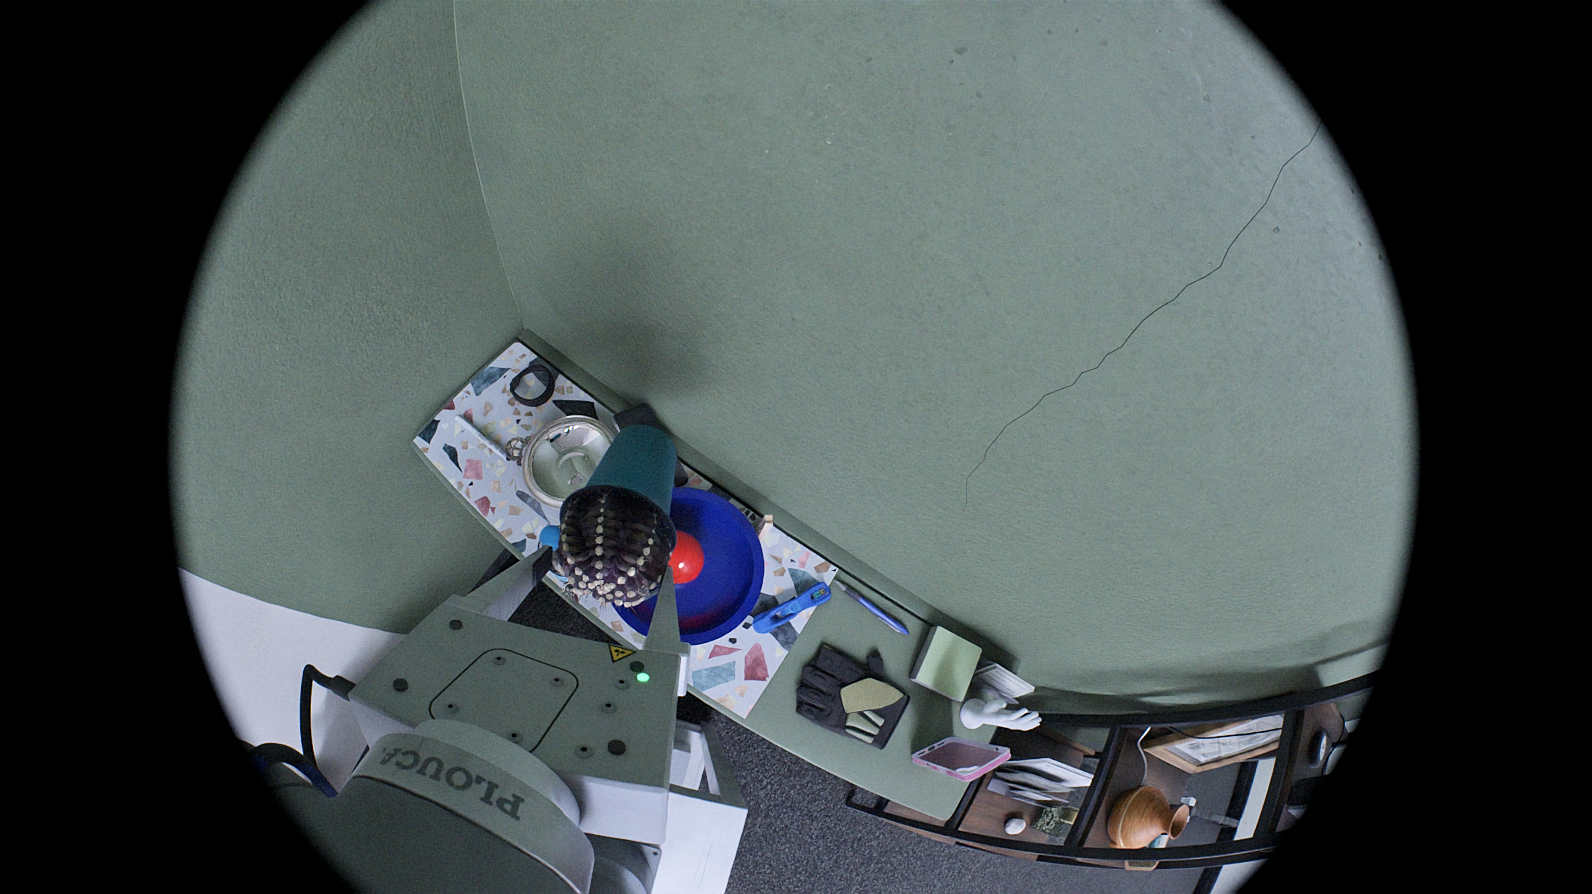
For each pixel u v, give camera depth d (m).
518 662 0.142
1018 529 0.403
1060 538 0.377
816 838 1.010
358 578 0.554
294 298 0.262
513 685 0.128
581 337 0.606
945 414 0.349
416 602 0.766
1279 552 0.217
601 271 0.450
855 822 1.054
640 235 0.373
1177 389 0.211
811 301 0.335
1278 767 0.201
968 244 0.233
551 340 0.680
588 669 0.152
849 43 0.169
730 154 0.263
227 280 0.156
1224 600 0.290
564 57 0.238
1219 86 0.083
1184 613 0.338
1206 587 0.296
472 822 0.059
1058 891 0.967
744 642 0.569
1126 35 0.096
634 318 0.489
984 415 0.326
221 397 0.198
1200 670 0.383
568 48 0.229
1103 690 0.570
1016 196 0.194
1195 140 0.113
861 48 0.169
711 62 0.209
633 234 0.377
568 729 0.118
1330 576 0.181
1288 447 0.172
